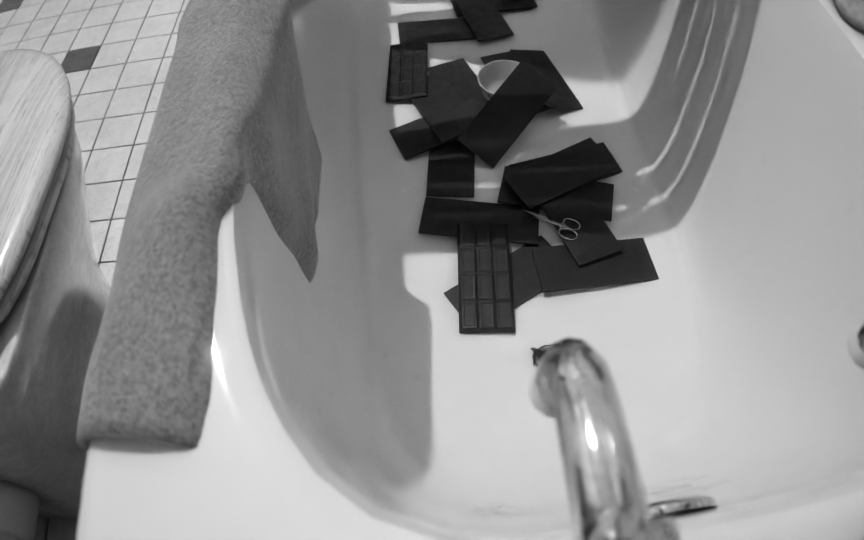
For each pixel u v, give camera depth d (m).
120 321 0.325
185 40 0.495
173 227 0.351
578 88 1.047
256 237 0.430
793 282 0.604
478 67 1.087
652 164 0.922
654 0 0.921
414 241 0.867
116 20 1.489
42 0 1.597
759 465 0.528
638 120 0.971
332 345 0.638
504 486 0.630
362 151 0.953
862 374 0.458
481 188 0.922
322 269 0.679
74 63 1.389
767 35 0.636
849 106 0.509
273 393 0.330
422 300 0.811
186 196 0.364
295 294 0.531
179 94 0.449
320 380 0.535
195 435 0.300
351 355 0.700
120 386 0.302
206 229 0.365
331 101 0.878
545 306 0.803
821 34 0.540
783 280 0.623
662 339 0.765
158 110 0.451
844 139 0.519
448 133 0.958
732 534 0.267
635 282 0.816
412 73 1.055
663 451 0.659
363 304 0.790
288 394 0.365
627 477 0.199
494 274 0.818
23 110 0.598
